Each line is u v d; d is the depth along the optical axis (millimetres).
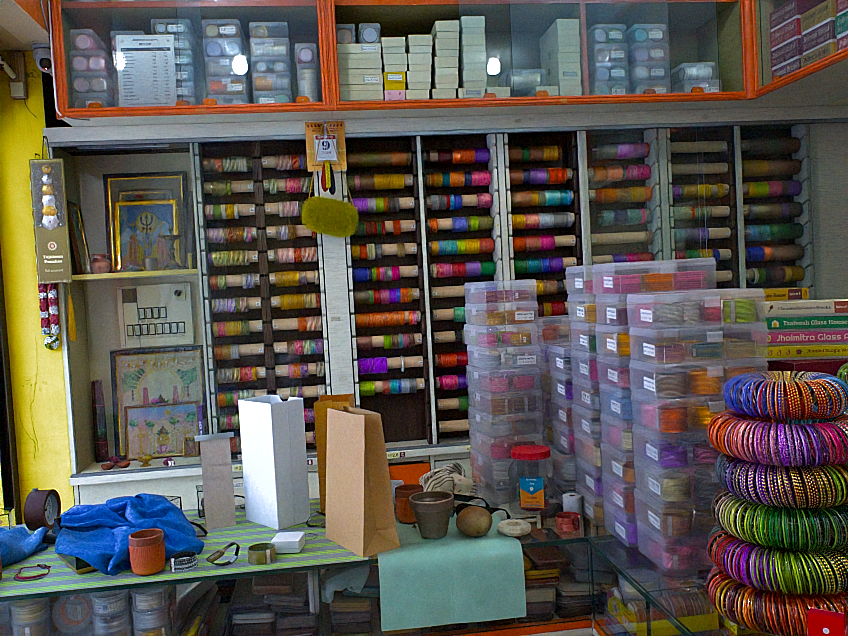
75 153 3401
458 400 3374
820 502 1287
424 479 2235
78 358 3232
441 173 3326
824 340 1702
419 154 3264
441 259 3450
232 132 3125
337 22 3266
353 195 3389
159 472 3133
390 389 3332
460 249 3341
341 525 1911
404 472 3306
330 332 3242
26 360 3092
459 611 1821
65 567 1868
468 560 1824
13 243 3070
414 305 3441
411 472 3310
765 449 1300
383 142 3398
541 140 3490
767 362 1759
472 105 3086
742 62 3239
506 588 1831
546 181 3389
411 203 3313
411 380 3340
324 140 3136
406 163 3350
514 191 3482
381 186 3293
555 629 1887
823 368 1666
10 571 1861
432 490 2191
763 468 1331
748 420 1364
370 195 3399
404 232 3424
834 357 1689
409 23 3328
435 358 3352
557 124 3299
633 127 3349
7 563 1889
